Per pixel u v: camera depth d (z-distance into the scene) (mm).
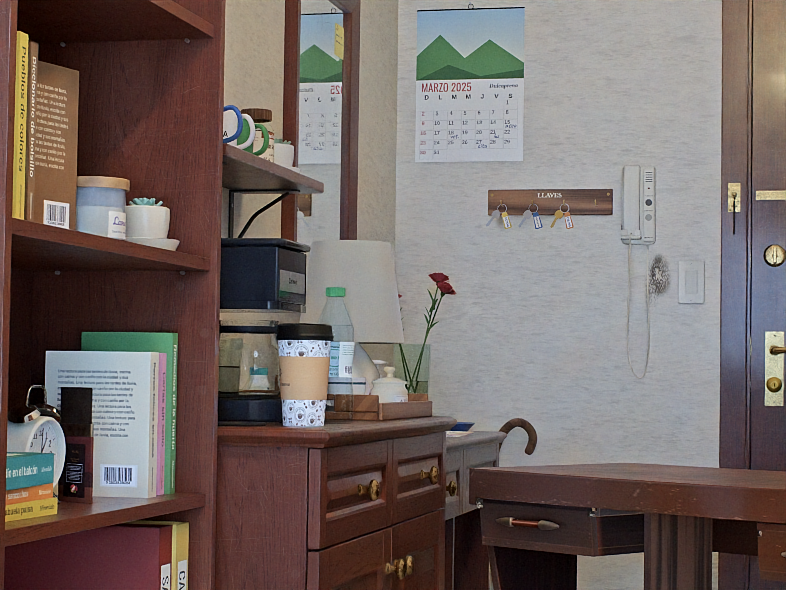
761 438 4764
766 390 4764
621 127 4882
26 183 2086
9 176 1914
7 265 1911
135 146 2624
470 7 4989
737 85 4802
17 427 2261
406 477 3221
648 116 4867
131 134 2626
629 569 4824
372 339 3749
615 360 4857
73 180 2323
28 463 2083
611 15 4901
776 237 4779
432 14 5005
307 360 2725
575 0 4925
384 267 3799
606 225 4879
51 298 2642
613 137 4885
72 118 2321
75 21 2492
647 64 4874
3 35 1915
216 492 2681
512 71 4947
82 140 2643
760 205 4792
